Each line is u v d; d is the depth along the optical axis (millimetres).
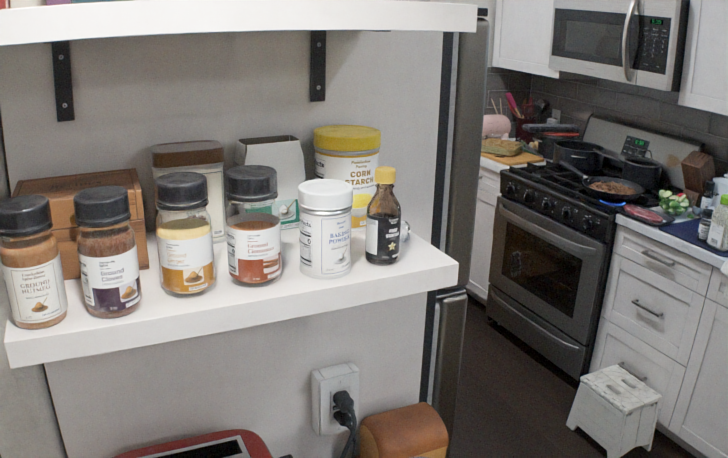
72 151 726
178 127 779
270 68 808
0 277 729
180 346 879
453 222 1118
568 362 2813
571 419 2525
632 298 2486
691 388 2228
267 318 638
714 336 2119
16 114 680
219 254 735
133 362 853
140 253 676
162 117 765
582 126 3440
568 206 2703
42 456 830
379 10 583
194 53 757
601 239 2549
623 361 2566
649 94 2966
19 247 523
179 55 749
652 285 2379
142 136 761
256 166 653
